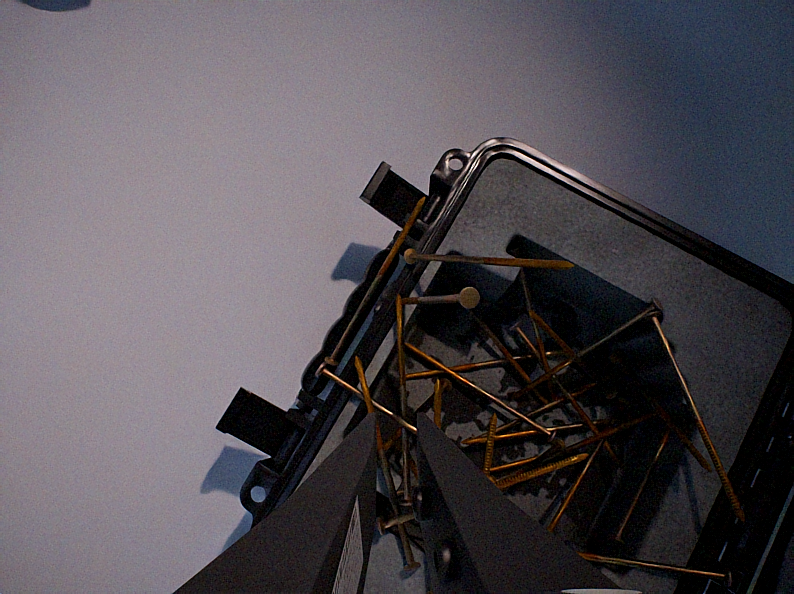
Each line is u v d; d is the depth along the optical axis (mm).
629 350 292
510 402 298
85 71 351
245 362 316
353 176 337
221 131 343
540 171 265
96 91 348
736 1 358
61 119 345
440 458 101
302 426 242
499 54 352
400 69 350
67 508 301
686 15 356
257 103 346
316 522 82
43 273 326
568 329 305
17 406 312
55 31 356
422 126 343
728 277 256
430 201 269
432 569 102
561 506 261
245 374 314
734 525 233
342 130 342
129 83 349
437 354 303
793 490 226
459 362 302
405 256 251
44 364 316
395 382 300
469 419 296
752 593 217
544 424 296
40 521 300
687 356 249
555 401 292
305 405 250
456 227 261
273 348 317
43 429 309
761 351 249
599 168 337
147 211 333
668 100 345
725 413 244
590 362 302
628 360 299
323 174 337
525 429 295
